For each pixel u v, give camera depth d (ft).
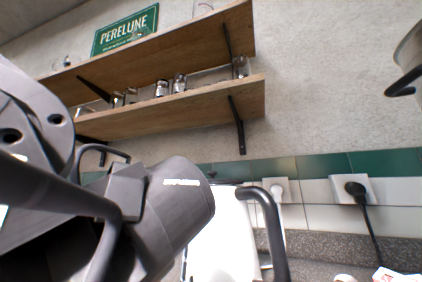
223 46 2.078
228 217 0.882
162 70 2.475
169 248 0.266
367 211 1.449
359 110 1.700
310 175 1.665
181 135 2.374
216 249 0.817
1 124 0.174
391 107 1.619
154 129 2.301
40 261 0.222
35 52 5.052
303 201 1.624
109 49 3.652
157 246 0.252
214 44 2.045
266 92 2.110
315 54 2.029
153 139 2.532
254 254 0.892
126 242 0.239
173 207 0.296
